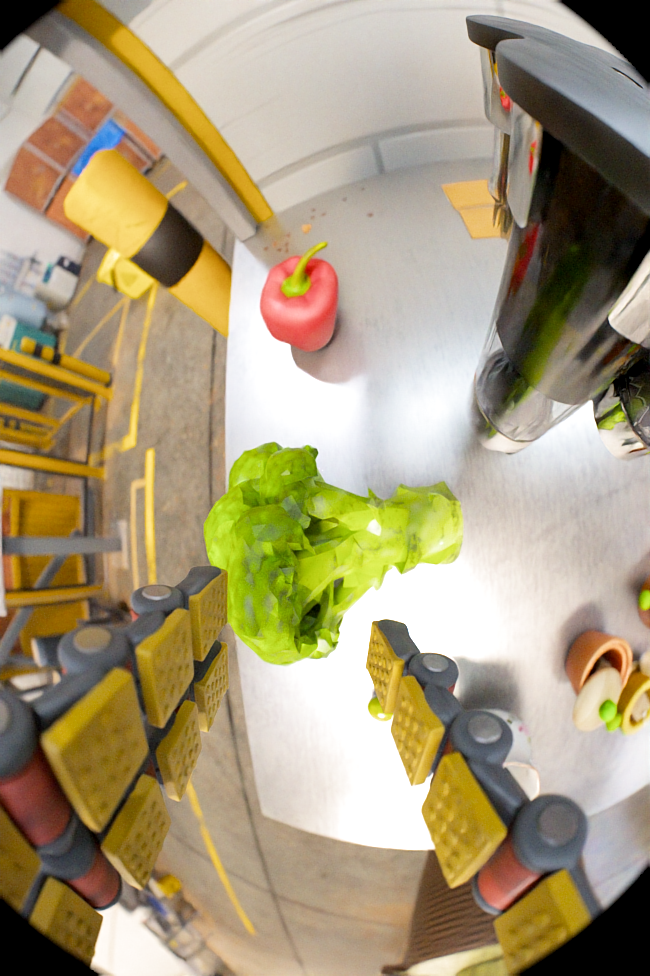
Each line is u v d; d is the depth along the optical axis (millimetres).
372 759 206
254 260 335
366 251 267
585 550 156
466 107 159
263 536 119
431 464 222
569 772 113
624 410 54
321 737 230
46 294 3070
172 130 166
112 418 1906
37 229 2755
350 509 163
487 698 175
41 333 2909
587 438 163
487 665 181
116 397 1918
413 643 77
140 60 82
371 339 255
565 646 152
